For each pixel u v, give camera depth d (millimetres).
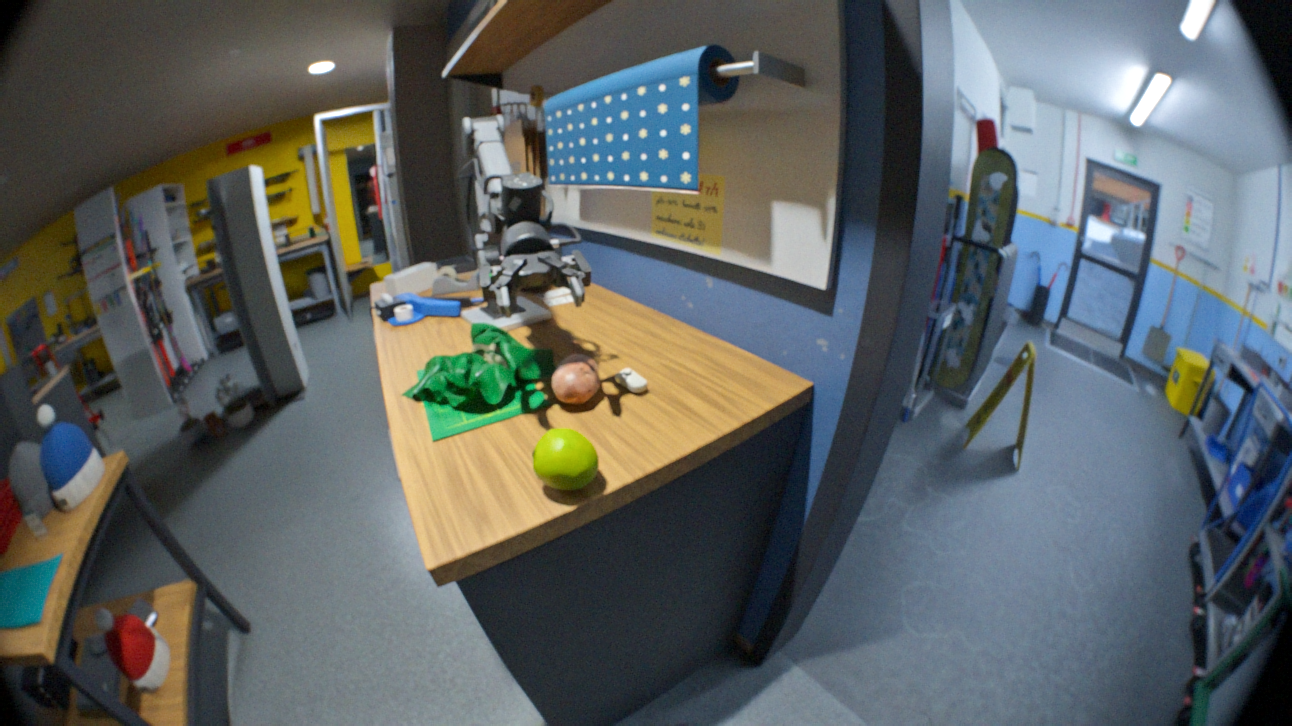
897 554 1242
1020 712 561
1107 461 1353
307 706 720
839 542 768
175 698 369
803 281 575
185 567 690
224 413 2052
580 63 856
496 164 676
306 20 1283
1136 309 2191
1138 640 474
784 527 773
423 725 773
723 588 764
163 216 2230
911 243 427
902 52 335
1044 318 3273
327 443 1911
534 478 458
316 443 1905
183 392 2402
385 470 1748
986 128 1821
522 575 413
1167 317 1790
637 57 696
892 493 1523
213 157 2723
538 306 942
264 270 1997
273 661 813
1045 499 1282
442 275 1130
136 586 791
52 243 1354
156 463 1543
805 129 484
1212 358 899
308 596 1082
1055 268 3003
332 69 2191
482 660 990
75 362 1966
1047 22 1037
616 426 547
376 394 2386
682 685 932
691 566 631
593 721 739
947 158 436
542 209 1261
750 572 818
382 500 1571
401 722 766
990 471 1532
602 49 772
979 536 1220
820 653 966
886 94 379
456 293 1134
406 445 508
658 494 493
